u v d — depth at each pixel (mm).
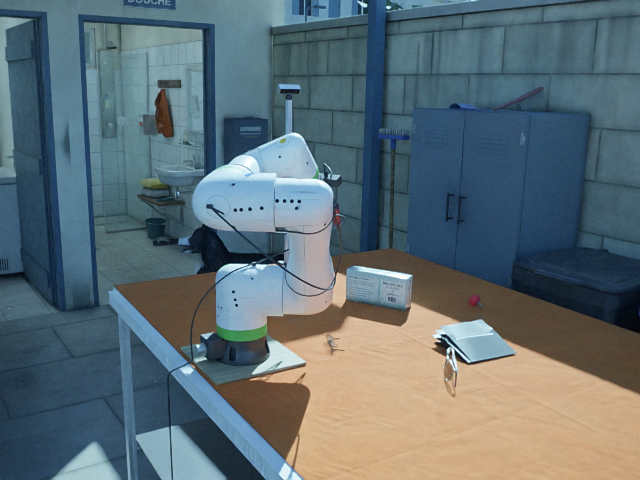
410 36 3797
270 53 5097
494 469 1254
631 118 2735
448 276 2587
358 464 1264
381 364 1736
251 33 4969
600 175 2888
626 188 2791
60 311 4573
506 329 2014
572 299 2387
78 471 2665
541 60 3074
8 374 3547
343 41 4332
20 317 4431
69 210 4456
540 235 2852
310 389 1582
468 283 2497
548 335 1969
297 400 1524
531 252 2839
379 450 1316
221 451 2434
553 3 2961
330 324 2027
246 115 5087
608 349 1865
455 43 3513
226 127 4961
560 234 2938
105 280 5335
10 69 4928
